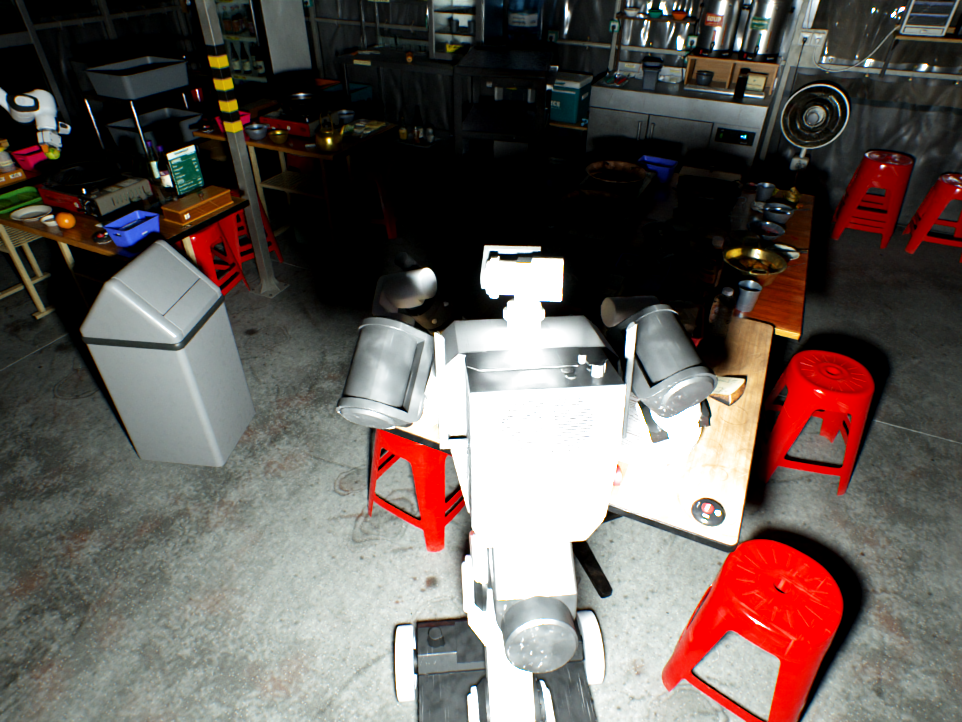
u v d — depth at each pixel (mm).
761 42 3886
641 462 1381
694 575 2093
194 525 2242
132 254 2372
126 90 3625
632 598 2022
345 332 3258
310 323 3324
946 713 1742
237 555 2141
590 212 2481
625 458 1386
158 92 3797
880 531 2246
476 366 820
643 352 938
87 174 2668
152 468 2466
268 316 3377
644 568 2115
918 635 1926
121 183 2720
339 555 2147
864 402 2178
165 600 1999
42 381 2904
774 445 2359
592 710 1577
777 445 2348
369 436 2628
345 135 3533
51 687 1777
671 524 1335
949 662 1859
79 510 2291
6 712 1724
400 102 5668
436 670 1645
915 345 3207
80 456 2514
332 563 2121
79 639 1891
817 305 3521
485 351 866
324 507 2317
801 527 2258
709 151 4080
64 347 3127
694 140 4083
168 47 6140
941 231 4346
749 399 1674
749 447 1525
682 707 1746
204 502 2329
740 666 1841
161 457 2459
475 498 838
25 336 3203
